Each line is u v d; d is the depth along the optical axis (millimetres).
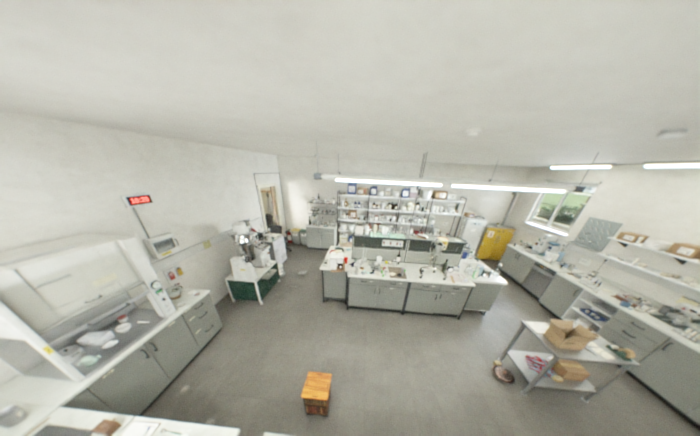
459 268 3959
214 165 3650
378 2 378
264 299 4149
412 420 2244
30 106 1334
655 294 3101
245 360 2838
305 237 6997
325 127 1557
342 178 2524
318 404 2109
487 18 403
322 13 411
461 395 2522
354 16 415
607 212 3795
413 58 557
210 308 2985
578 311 3589
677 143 1523
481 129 1290
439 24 426
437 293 3525
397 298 3702
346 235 6805
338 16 417
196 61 632
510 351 2910
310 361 2870
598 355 2182
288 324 3523
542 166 5184
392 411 2319
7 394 1539
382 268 3721
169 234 2814
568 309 3744
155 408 2240
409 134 1679
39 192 1723
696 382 2280
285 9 405
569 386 2456
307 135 1989
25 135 1631
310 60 594
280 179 6391
